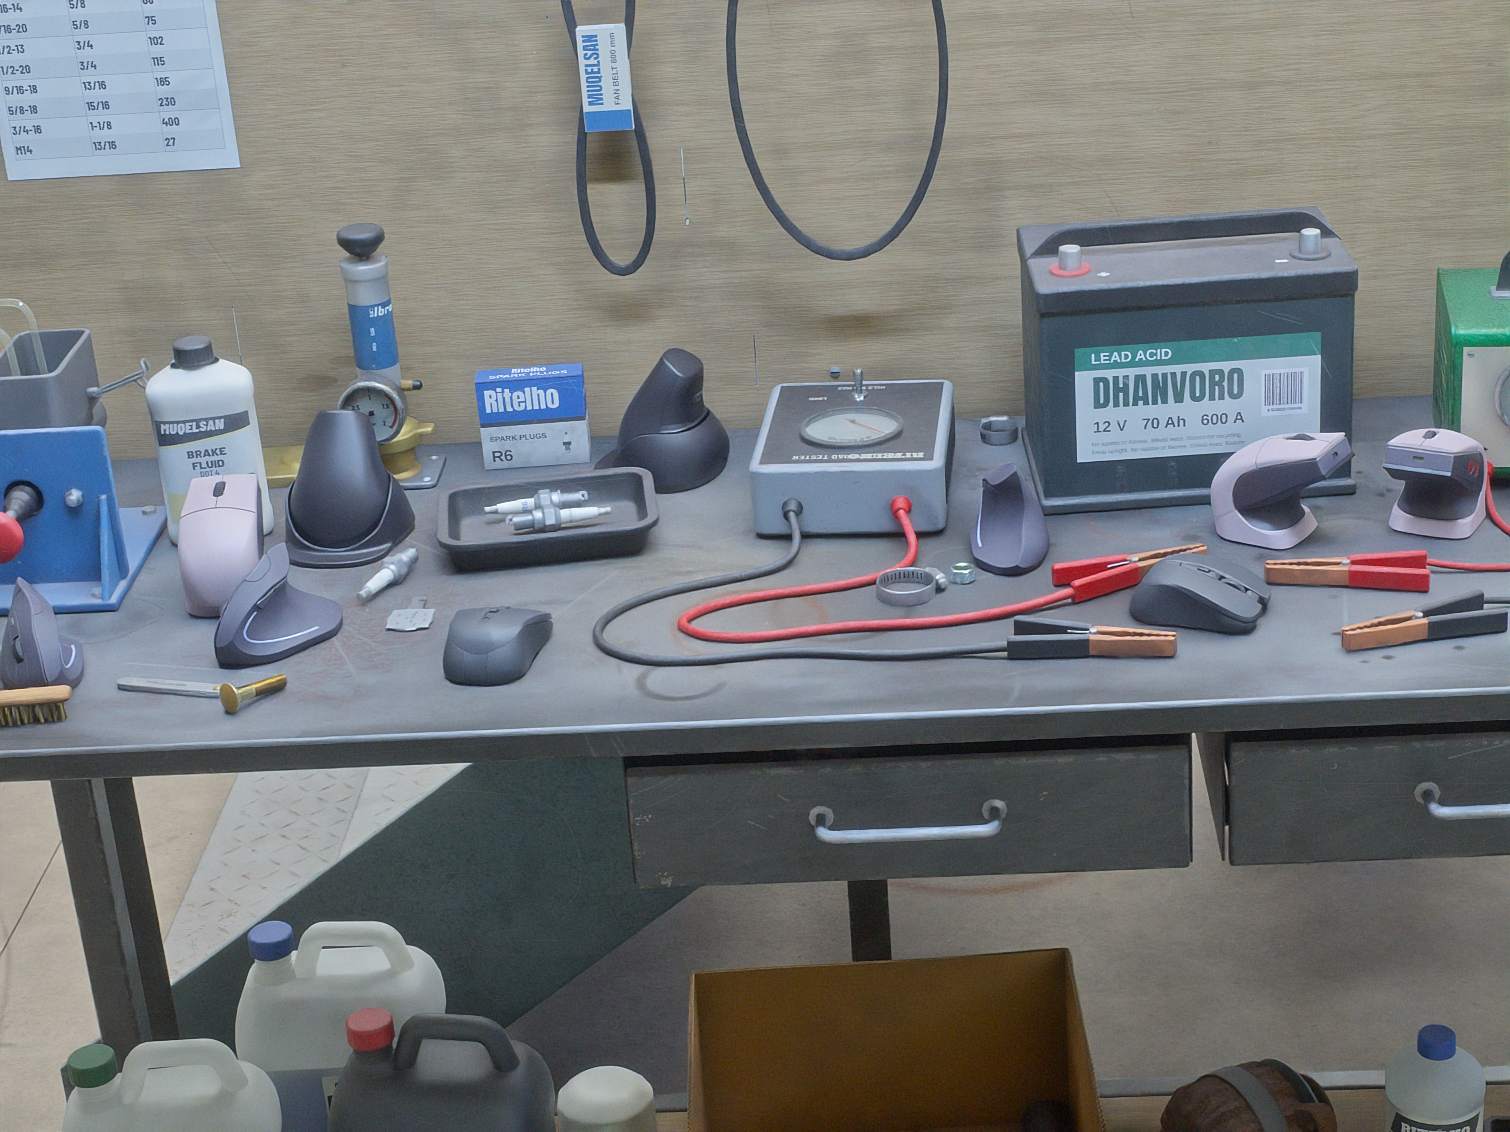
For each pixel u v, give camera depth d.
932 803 2.089
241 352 2.544
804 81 2.417
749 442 2.520
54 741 2.073
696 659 2.110
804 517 2.302
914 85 2.414
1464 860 3.493
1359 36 2.380
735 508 2.384
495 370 2.491
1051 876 3.528
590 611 2.215
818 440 2.318
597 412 2.554
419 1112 2.433
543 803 2.827
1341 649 2.063
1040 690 2.036
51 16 2.421
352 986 2.598
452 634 2.118
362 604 2.258
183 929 3.210
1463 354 2.254
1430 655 2.044
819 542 2.307
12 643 2.130
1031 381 2.371
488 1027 2.444
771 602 2.207
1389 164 2.426
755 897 3.532
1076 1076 2.603
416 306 2.518
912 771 2.079
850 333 2.511
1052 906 3.463
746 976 2.646
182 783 3.921
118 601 2.284
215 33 2.421
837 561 2.269
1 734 2.090
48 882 3.693
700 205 2.468
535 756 2.087
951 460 2.380
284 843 3.377
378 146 2.458
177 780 3.930
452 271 2.503
